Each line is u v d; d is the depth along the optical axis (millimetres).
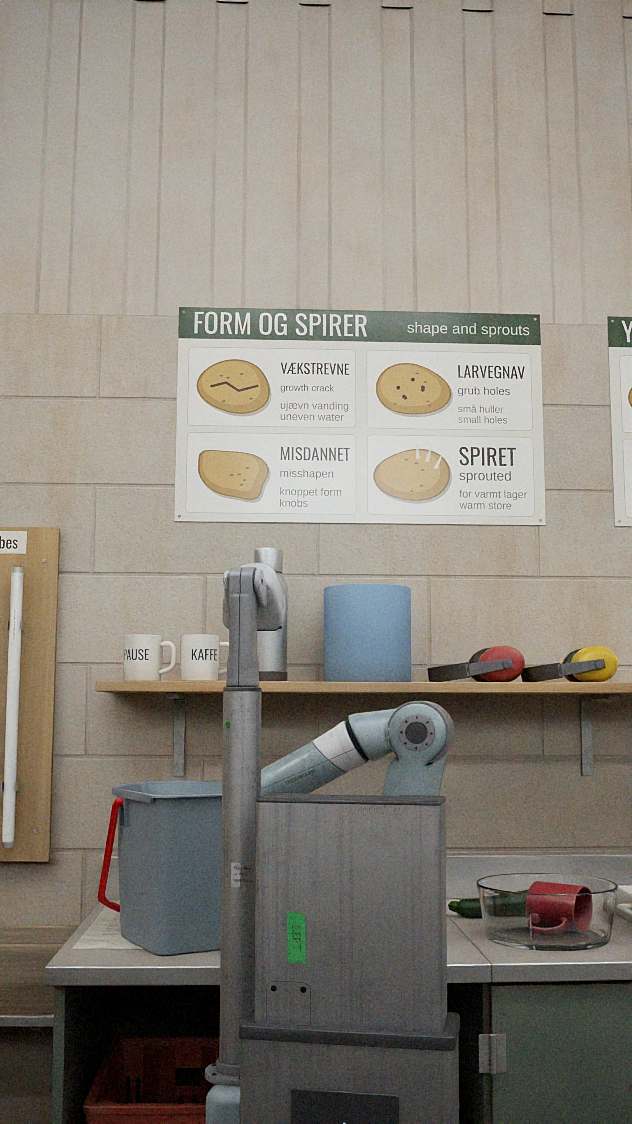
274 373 2541
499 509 2524
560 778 2453
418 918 1300
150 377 2529
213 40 2646
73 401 2513
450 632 2484
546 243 2617
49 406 2509
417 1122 1256
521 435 2549
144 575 2469
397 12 2686
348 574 2491
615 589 2515
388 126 2645
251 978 1448
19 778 2369
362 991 1301
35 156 2586
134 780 2409
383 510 2511
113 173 2589
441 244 2604
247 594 1513
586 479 2546
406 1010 1288
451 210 2617
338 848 1328
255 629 1526
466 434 2543
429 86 2656
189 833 1841
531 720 2467
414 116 2645
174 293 2558
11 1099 2310
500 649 2301
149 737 2423
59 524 2475
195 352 2538
